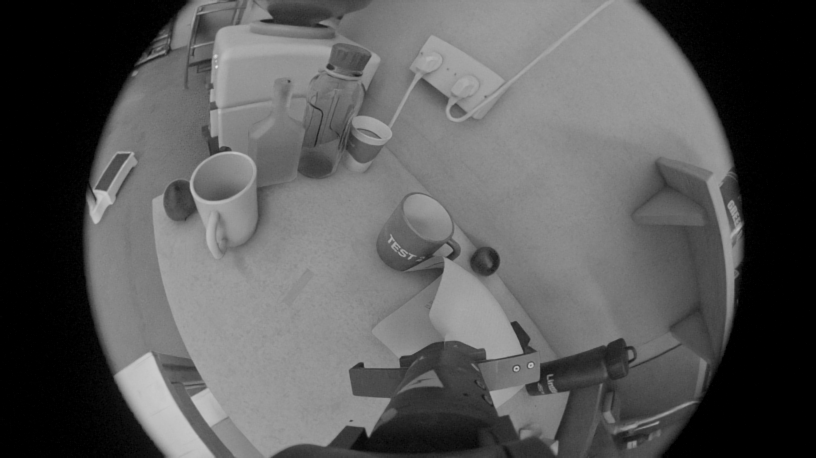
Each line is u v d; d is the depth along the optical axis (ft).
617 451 0.709
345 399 0.643
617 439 0.798
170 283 0.469
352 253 0.995
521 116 0.958
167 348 1.345
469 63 0.879
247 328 0.599
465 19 0.811
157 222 0.502
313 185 1.077
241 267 0.693
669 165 0.410
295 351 0.655
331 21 1.318
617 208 0.802
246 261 0.716
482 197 1.320
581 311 1.127
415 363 0.439
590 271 1.019
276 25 0.592
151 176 1.994
